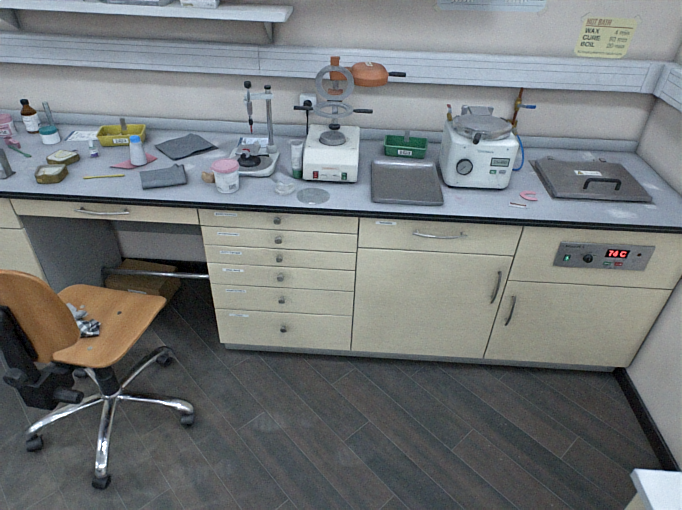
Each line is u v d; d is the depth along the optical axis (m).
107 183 1.827
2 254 1.959
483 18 1.932
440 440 1.960
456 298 1.978
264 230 1.825
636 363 2.121
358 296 1.998
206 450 1.894
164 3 1.840
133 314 1.776
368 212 1.732
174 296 2.606
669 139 1.984
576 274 1.875
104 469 1.728
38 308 1.323
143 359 2.080
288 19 1.970
